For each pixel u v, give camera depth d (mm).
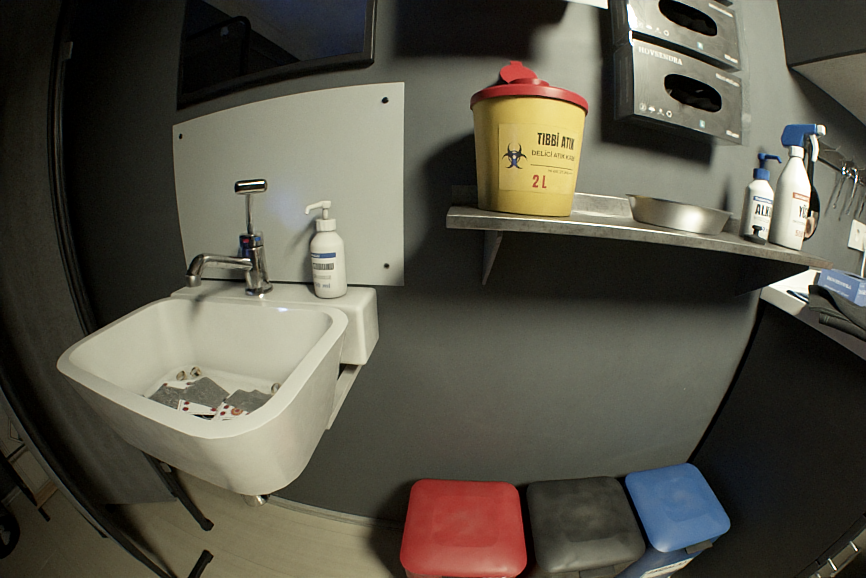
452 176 477
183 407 352
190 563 554
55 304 356
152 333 422
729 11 247
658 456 661
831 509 178
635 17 292
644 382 580
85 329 422
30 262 303
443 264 529
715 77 301
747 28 293
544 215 333
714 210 293
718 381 567
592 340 554
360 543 767
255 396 418
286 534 755
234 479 245
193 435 192
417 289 548
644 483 573
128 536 538
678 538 412
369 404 651
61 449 397
